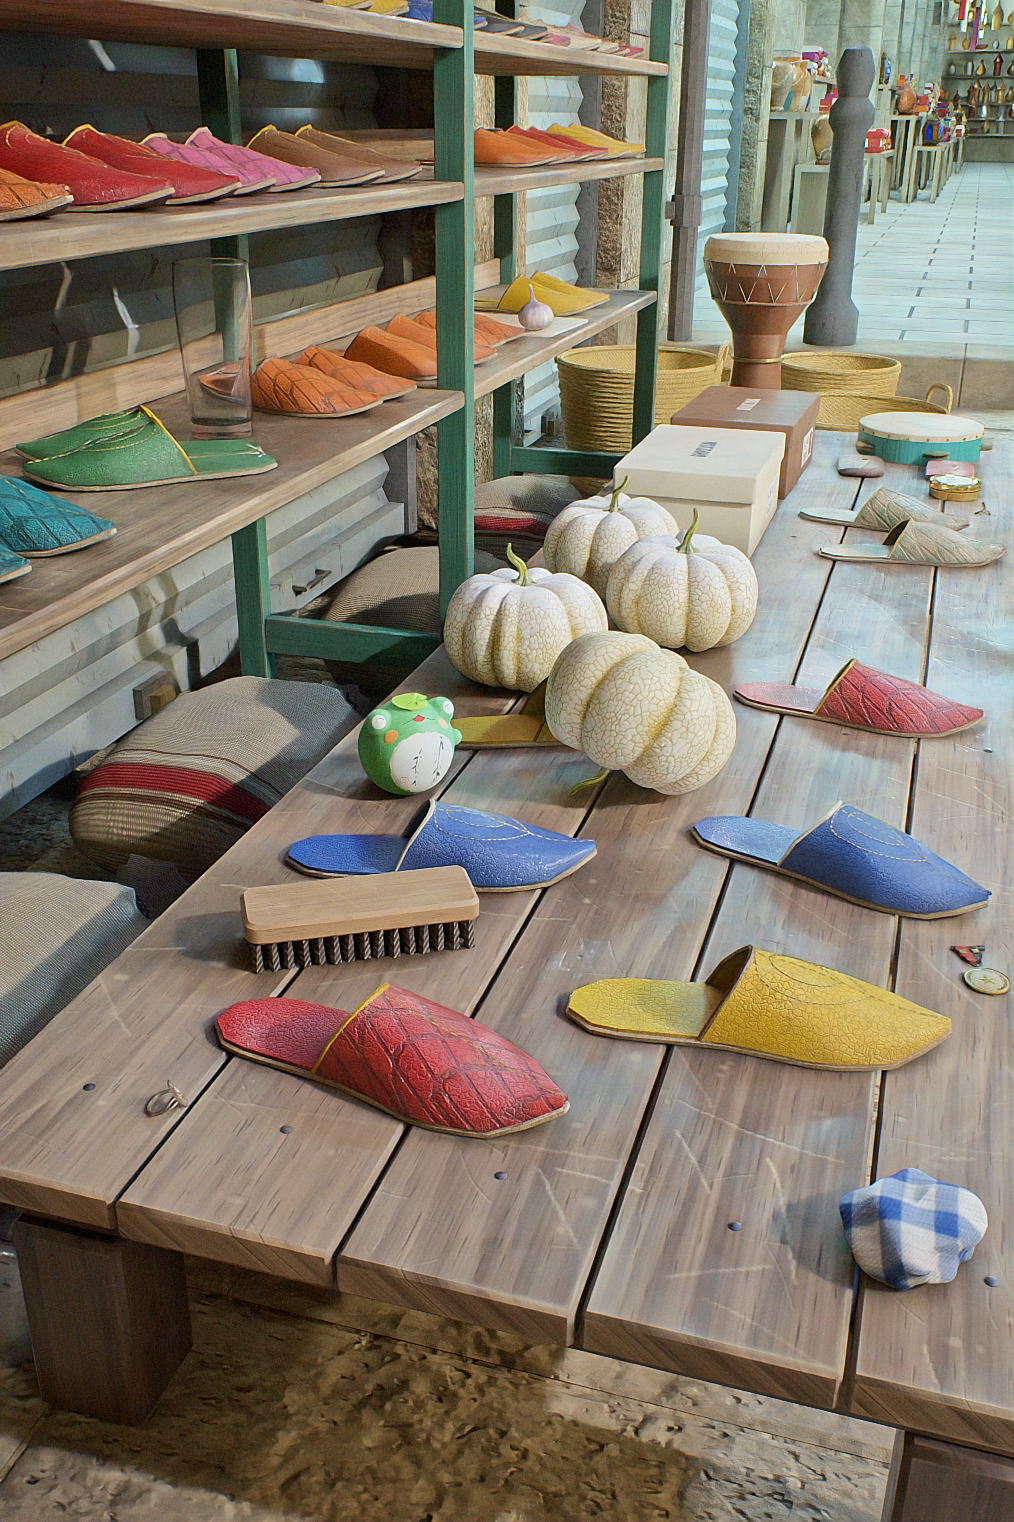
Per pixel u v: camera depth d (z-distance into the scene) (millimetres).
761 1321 727
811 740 1407
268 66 2259
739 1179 824
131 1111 876
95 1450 946
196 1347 1025
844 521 2147
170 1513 904
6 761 1778
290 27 1251
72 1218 822
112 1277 902
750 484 1917
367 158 1581
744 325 2588
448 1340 1034
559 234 4009
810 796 1290
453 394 1738
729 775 1330
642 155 4293
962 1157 843
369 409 1645
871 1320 728
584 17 3930
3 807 1774
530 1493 919
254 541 1931
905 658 1623
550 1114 853
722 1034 933
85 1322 928
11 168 1102
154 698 2049
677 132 4734
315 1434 959
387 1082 869
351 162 1498
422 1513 905
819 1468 937
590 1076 911
